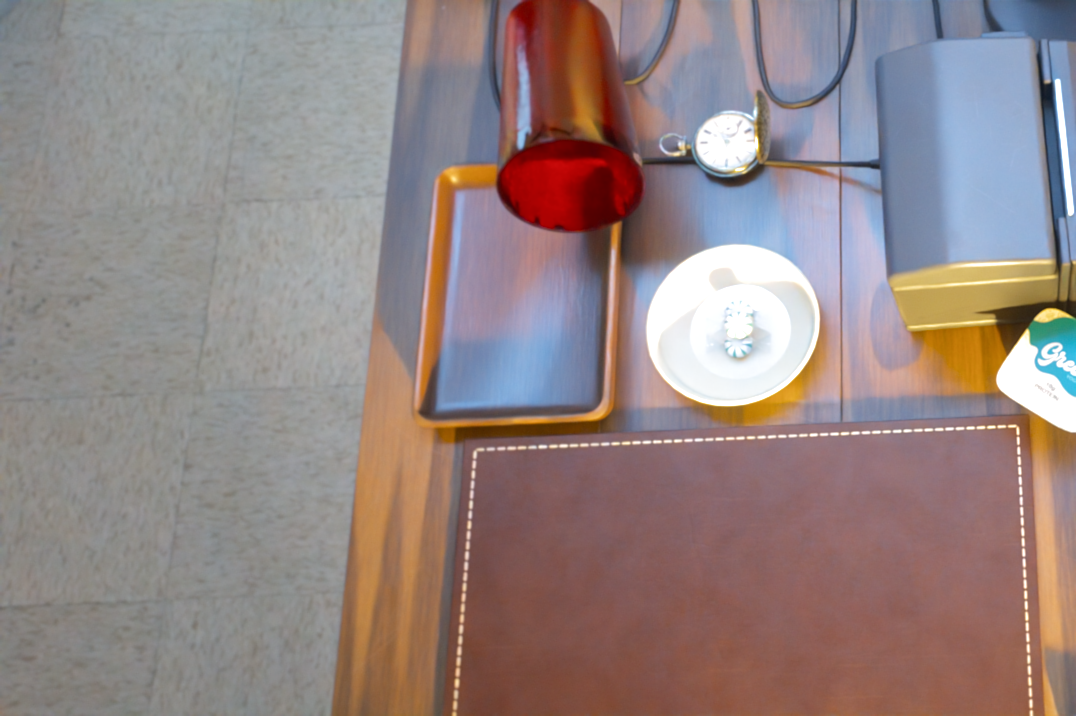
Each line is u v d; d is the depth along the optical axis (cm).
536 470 75.5
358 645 73.2
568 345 77.6
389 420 77.1
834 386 77.1
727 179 80.3
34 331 176.4
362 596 74.0
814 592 73.0
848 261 79.4
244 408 172.5
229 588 165.4
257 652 163.0
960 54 68.6
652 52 84.0
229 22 190.0
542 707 71.5
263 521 167.9
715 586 73.2
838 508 74.4
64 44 189.6
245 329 175.8
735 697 71.4
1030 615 72.3
